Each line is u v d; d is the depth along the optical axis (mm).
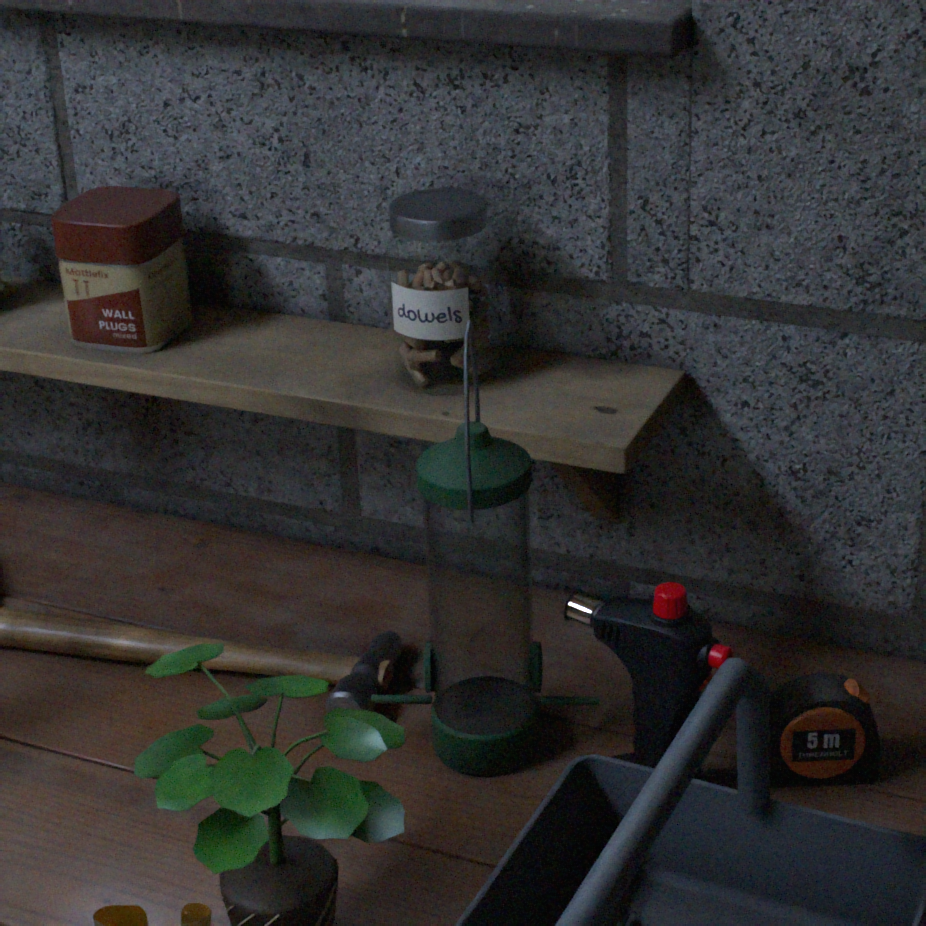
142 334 1327
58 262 1466
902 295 1180
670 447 1303
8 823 1172
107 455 1536
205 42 1317
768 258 1208
